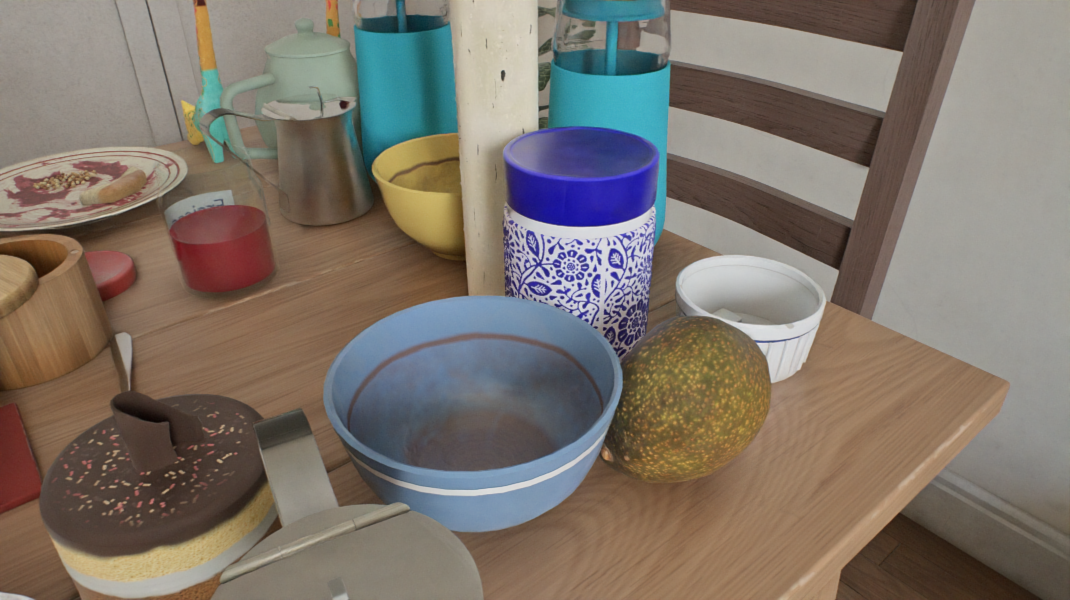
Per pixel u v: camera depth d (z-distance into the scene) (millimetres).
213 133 753
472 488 283
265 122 707
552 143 403
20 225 602
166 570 259
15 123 1591
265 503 284
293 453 246
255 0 1806
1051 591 1151
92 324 465
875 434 403
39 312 429
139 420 264
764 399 335
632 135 413
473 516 298
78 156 741
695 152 1434
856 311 746
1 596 293
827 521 350
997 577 1205
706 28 1317
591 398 362
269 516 287
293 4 1869
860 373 451
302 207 626
